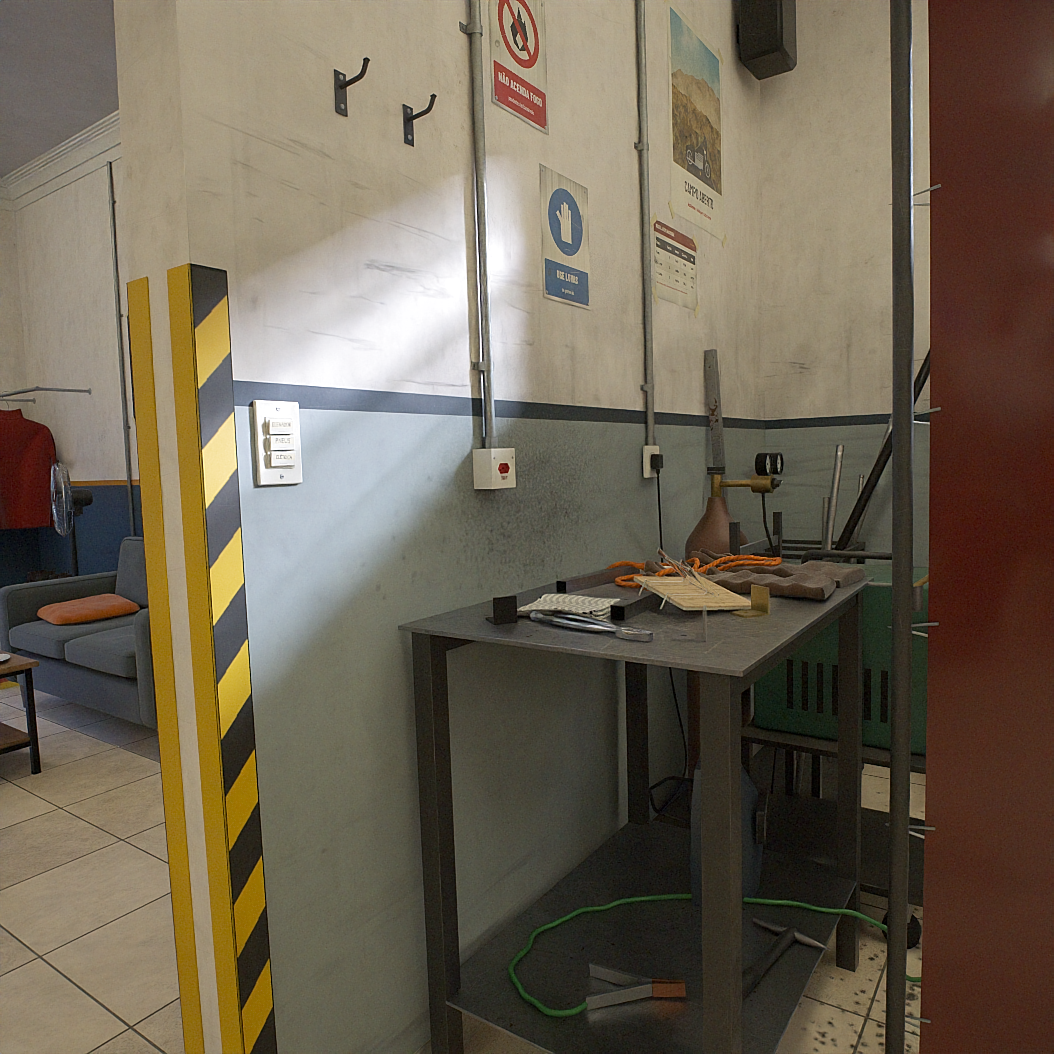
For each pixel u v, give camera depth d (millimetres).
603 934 1464
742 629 1158
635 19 1973
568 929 1484
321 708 1171
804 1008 1528
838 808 1621
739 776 996
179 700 1080
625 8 1928
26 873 2140
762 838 1542
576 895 1600
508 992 1310
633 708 1885
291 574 1122
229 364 1028
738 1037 1018
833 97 2638
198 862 1088
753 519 2785
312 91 1135
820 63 2652
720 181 2468
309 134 1132
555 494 1699
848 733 1597
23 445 4595
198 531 1012
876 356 2632
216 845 1052
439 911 1284
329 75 1160
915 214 2526
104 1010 1580
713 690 972
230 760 1039
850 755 1598
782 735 1847
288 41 1097
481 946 1509
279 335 1097
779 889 1595
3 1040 1496
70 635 3316
